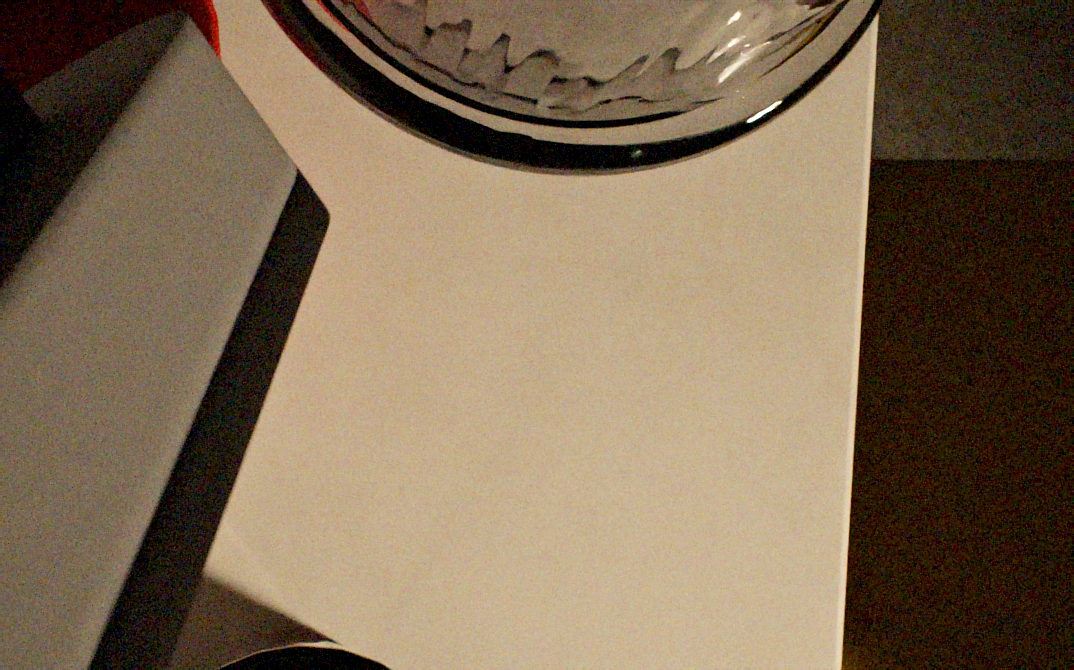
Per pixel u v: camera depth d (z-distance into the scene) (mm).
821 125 489
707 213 482
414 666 461
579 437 472
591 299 475
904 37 1281
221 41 465
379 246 467
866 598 777
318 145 467
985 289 799
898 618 779
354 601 459
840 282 486
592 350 474
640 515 473
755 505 478
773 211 485
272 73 467
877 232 791
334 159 467
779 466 480
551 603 467
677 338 478
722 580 475
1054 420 801
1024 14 1297
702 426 477
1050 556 795
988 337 797
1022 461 796
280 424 460
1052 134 1293
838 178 488
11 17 453
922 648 780
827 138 489
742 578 476
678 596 473
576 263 475
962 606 785
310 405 462
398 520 463
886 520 781
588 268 476
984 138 1285
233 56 465
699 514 475
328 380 463
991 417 795
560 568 468
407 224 469
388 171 469
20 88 452
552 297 474
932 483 787
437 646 462
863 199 489
